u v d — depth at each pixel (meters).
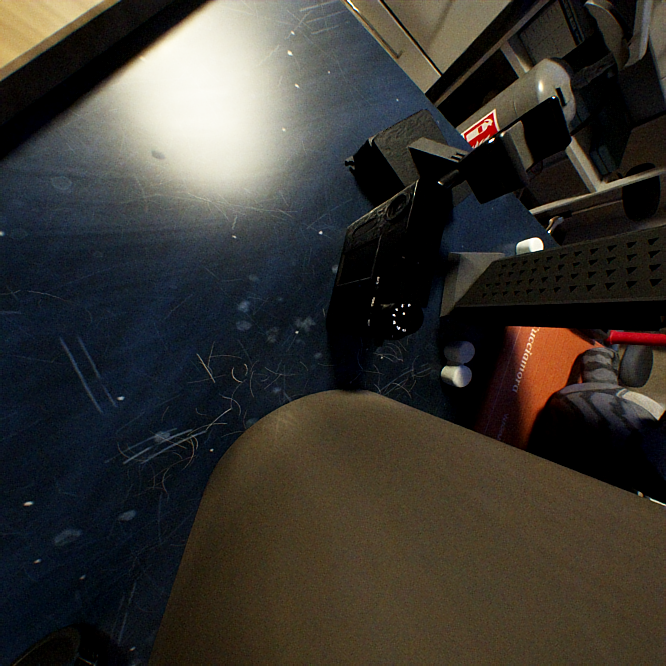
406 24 0.656
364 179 0.169
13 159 0.095
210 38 0.122
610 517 0.055
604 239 0.142
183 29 0.117
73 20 0.089
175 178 0.119
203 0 0.119
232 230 0.133
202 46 0.121
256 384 0.145
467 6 0.595
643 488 0.163
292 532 0.062
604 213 1.501
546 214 1.629
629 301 0.110
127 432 0.118
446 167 0.154
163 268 0.120
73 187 0.103
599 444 0.197
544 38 0.672
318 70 0.148
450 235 0.214
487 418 0.234
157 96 0.114
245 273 0.138
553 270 0.149
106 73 0.105
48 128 0.099
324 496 0.070
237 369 0.140
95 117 0.105
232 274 0.135
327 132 0.154
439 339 0.217
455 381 0.208
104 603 0.119
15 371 0.100
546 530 0.050
